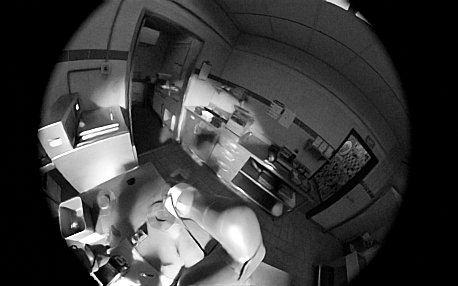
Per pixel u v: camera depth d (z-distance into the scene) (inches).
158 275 6.43
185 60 86.40
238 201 5.76
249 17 31.77
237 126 59.05
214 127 58.21
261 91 62.71
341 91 34.44
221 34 43.42
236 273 3.05
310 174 59.23
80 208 5.86
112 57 16.65
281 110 59.86
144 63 88.31
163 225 13.99
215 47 50.27
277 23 28.06
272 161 53.50
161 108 86.89
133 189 16.41
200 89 67.92
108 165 20.14
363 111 28.19
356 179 38.99
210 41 44.44
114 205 11.49
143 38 51.05
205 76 61.89
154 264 7.78
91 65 11.64
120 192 14.14
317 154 53.77
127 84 28.40
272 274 10.72
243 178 73.74
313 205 85.93
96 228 6.17
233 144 55.77
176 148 80.07
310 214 65.73
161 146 74.05
